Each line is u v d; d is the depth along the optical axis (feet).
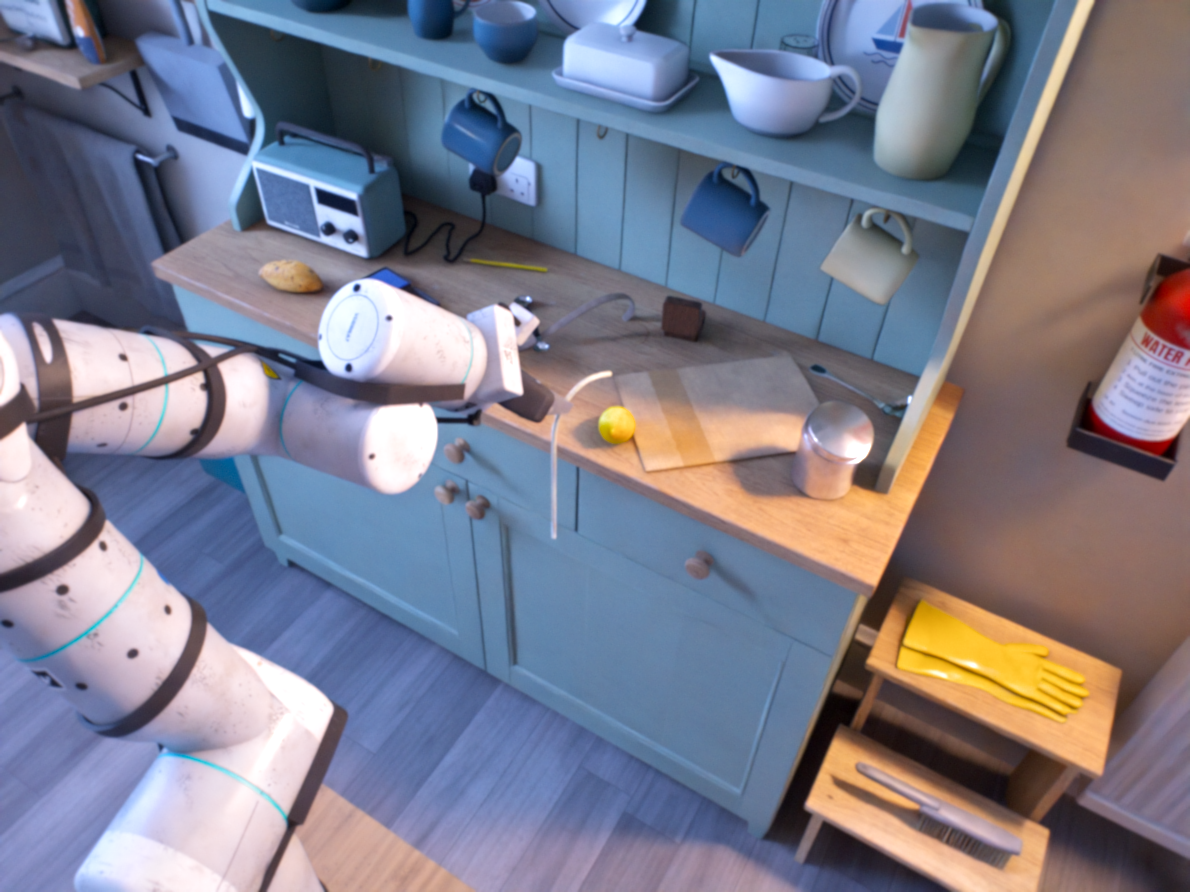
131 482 7.906
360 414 2.742
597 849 5.759
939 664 5.077
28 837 5.730
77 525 2.034
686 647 4.882
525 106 4.997
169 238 7.729
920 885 5.659
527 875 5.635
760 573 4.148
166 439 2.513
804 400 4.536
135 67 6.456
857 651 6.372
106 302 9.273
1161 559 4.752
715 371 4.679
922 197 3.427
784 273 4.766
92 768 6.059
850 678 6.594
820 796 5.274
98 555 2.063
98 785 5.977
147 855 2.157
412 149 5.644
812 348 4.863
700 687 5.049
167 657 2.181
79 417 2.271
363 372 2.696
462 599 5.877
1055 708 4.869
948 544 5.443
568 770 6.128
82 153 7.476
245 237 5.498
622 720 5.771
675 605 4.658
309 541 6.664
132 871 2.131
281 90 5.407
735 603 4.382
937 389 4.420
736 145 3.696
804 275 4.710
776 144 3.712
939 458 5.102
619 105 3.939
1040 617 5.410
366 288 2.733
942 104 3.287
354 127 5.797
